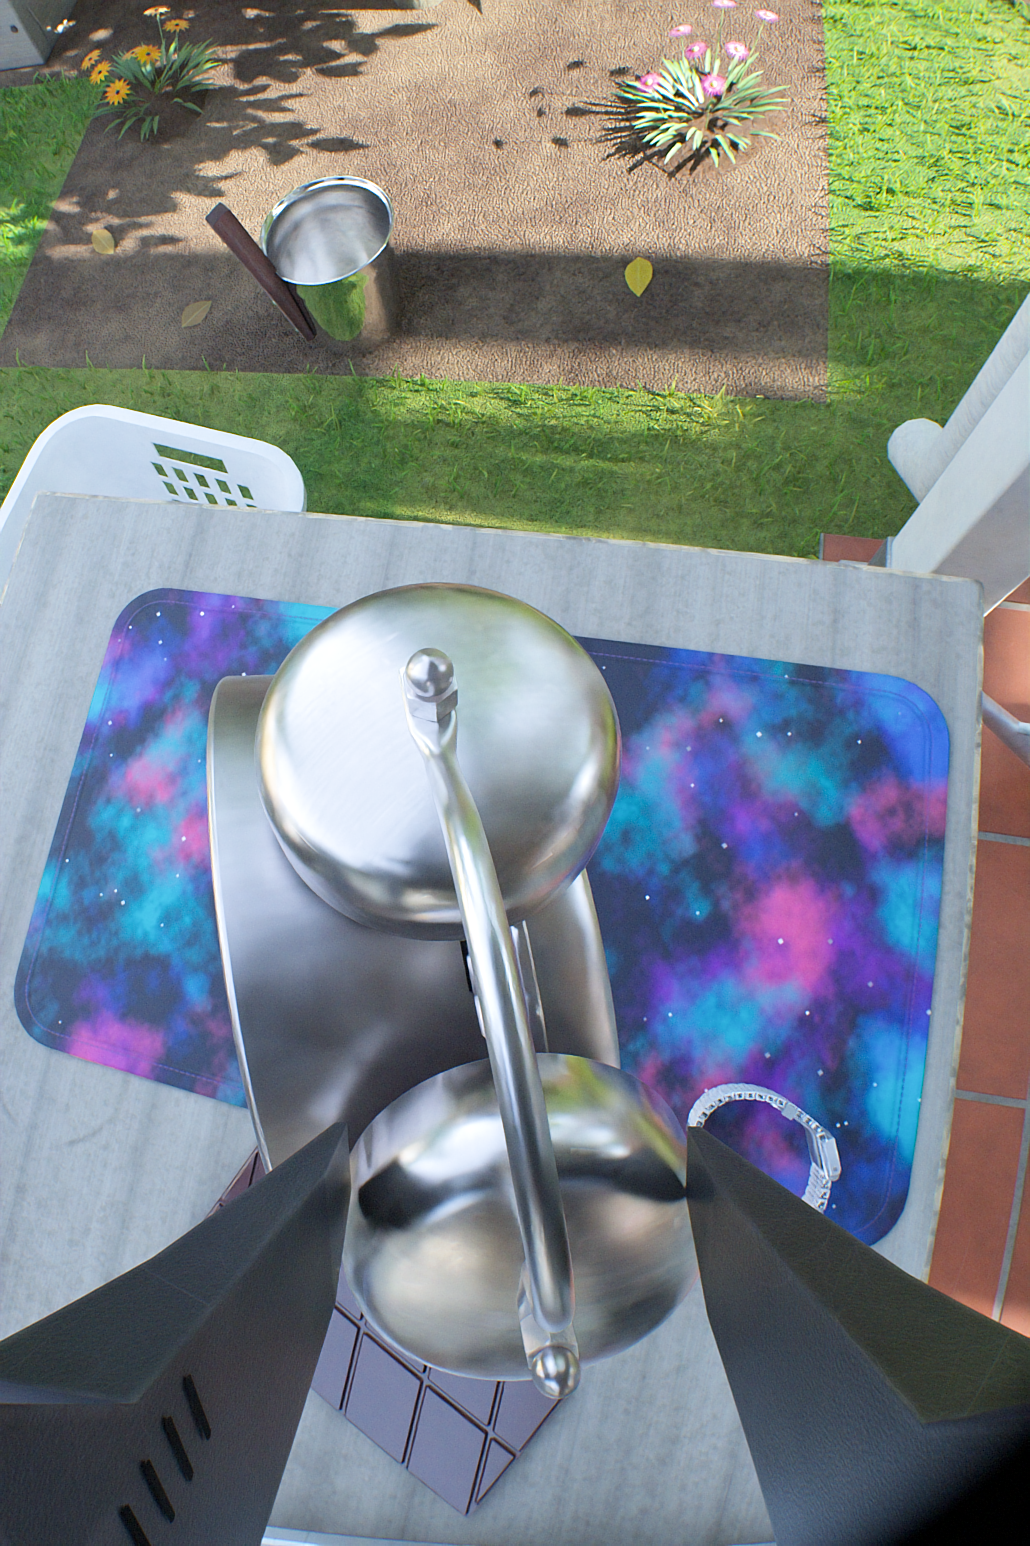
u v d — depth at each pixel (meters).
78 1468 0.052
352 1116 0.127
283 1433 0.084
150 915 0.416
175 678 0.449
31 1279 0.382
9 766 0.460
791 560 0.395
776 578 0.394
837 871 0.352
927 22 1.323
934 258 1.178
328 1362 0.338
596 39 1.464
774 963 0.348
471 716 0.113
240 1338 0.076
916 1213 0.311
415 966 0.129
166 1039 0.398
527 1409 0.317
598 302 1.306
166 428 1.087
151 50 1.569
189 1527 0.065
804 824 0.361
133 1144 0.389
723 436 1.200
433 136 1.478
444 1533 0.314
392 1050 0.127
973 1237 0.866
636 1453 0.309
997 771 0.998
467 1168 0.104
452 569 0.432
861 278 1.218
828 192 1.270
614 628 0.405
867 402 1.164
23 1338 0.067
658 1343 0.319
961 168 1.230
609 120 1.403
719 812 0.370
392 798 0.110
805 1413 0.068
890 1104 0.323
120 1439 0.057
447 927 0.112
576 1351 0.101
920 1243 0.307
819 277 1.234
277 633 0.443
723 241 1.287
